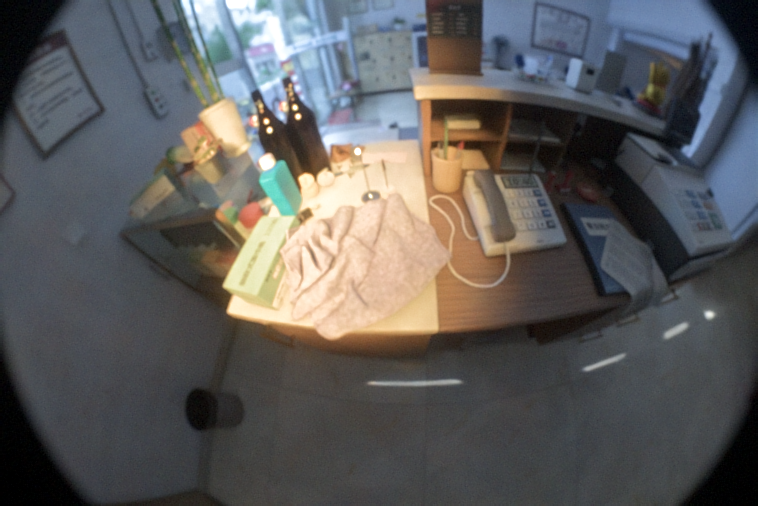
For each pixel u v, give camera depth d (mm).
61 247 216
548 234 364
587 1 1510
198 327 872
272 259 356
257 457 651
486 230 386
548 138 437
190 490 364
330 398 876
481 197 419
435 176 493
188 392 679
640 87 2401
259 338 1107
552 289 322
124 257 499
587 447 468
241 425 762
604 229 359
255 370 978
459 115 562
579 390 671
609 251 322
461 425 725
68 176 225
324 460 667
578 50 2474
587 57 2515
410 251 403
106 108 316
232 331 1127
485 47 3064
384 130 2614
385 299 327
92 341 287
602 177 455
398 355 788
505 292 338
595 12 1617
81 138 246
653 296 250
